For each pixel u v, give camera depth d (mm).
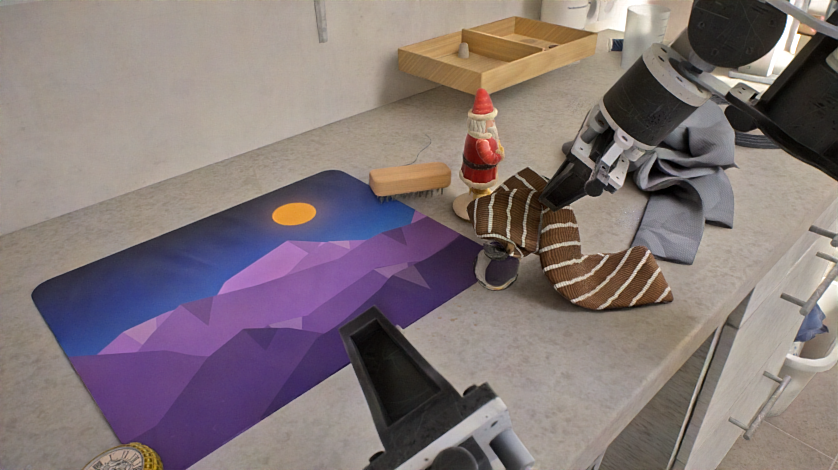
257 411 432
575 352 483
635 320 514
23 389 457
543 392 448
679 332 501
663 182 666
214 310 528
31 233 645
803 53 364
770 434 1495
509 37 1032
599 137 453
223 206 689
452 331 505
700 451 976
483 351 485
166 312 526
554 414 430
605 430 425
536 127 870
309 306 531
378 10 880
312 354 480
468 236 629
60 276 573
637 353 481
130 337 500
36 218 666
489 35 918
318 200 691
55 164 657
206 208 685
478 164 617
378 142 833
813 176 731
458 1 987
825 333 1618
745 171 744
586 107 934
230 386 453
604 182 394
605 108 437
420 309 525
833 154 368
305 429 422
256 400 441
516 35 1042
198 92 738
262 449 408
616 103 429
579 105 941
